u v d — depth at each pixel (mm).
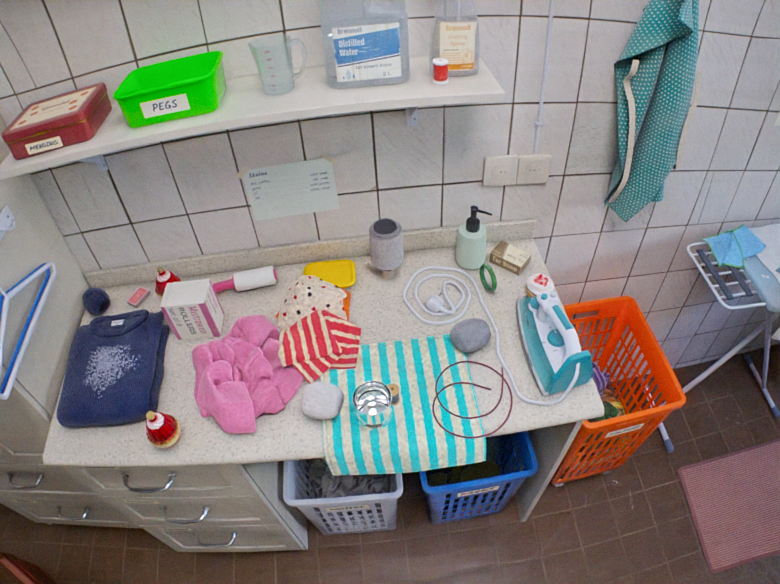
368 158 1125
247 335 1091
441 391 1024
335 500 1308
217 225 1206
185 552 1586
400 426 975
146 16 805
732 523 1523
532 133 1119
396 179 1176
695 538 1514
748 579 1376
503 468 1798
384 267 1190
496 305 1184
